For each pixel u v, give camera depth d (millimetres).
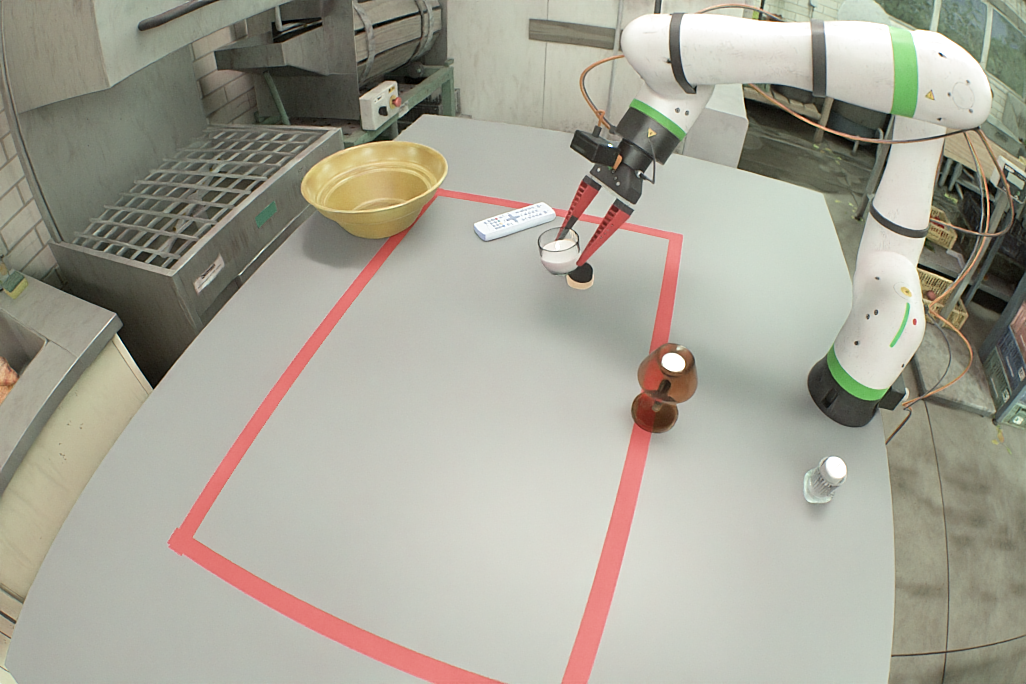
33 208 1067
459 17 2498
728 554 634
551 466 738
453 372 858
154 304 1096
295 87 1760
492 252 1081
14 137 831
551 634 570
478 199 1226
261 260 1278
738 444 758
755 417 793
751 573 612
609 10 2246
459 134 1490
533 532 668
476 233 1128
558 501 700
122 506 650
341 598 594
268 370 854
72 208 1112
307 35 1479
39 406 697
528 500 701
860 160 3504
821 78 500
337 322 936
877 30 426
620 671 534
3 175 904
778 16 3357
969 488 1469
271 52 1384
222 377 840
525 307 966
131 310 1174
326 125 2007
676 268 1055
